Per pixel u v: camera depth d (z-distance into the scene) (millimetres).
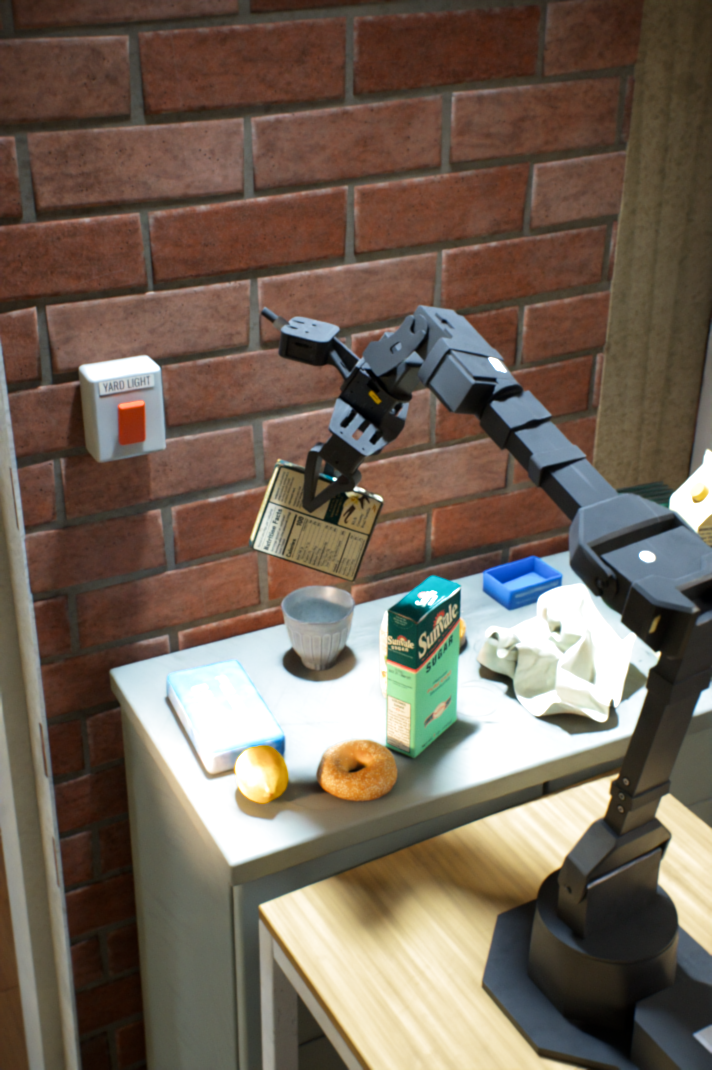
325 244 1571
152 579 1656
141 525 1616
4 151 1371
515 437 1153
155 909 1737
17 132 1372
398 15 1499
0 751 1813
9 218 1402
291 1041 1438
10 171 1381
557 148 1656
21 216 1406
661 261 1800
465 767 1495
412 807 1442
